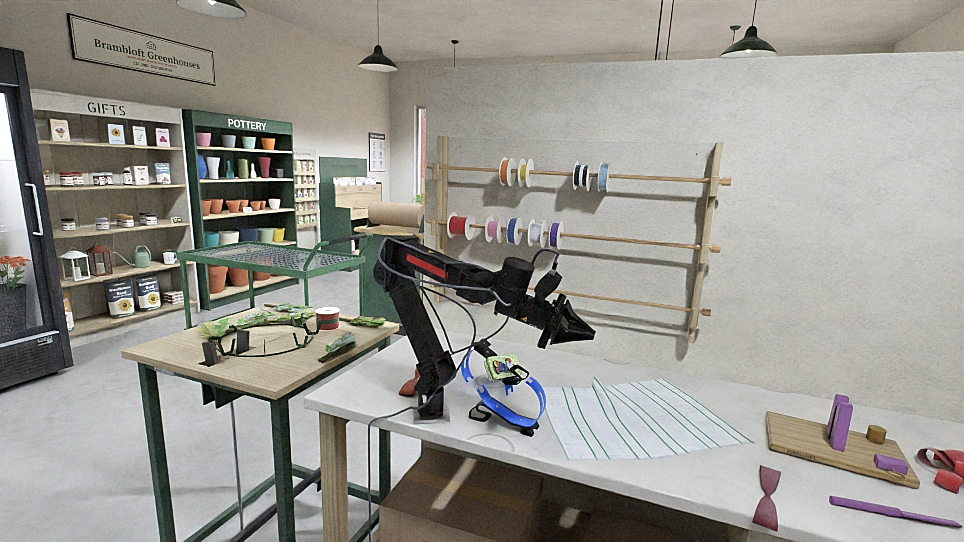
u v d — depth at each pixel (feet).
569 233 4.673
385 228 13.376
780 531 2.758
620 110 4.523
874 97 3.819
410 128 24.797
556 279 2.932
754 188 4.244
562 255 4.957
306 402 3.939
